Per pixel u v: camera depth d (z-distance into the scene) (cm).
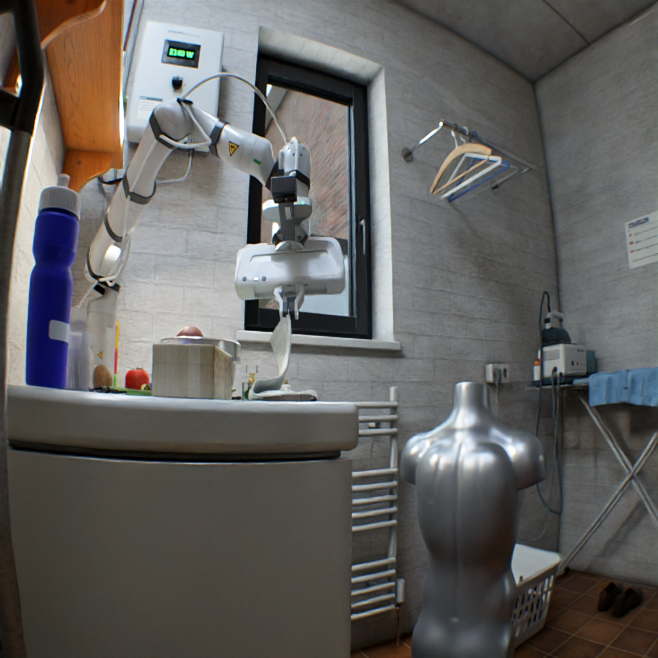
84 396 48.9
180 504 52.6
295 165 85.8
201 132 90.5
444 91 218.6
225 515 54.9
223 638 52.6
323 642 58.6
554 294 243.2
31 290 50.1
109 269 111.4
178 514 52.3
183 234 154.1
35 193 86.1
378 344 182.3
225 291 159.2
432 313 198.6
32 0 32.2
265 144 90.5
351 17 197.2
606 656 121.8
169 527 51.6
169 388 59.7
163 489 51.8
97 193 140.9
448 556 118.4
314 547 59.7
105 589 46.8
